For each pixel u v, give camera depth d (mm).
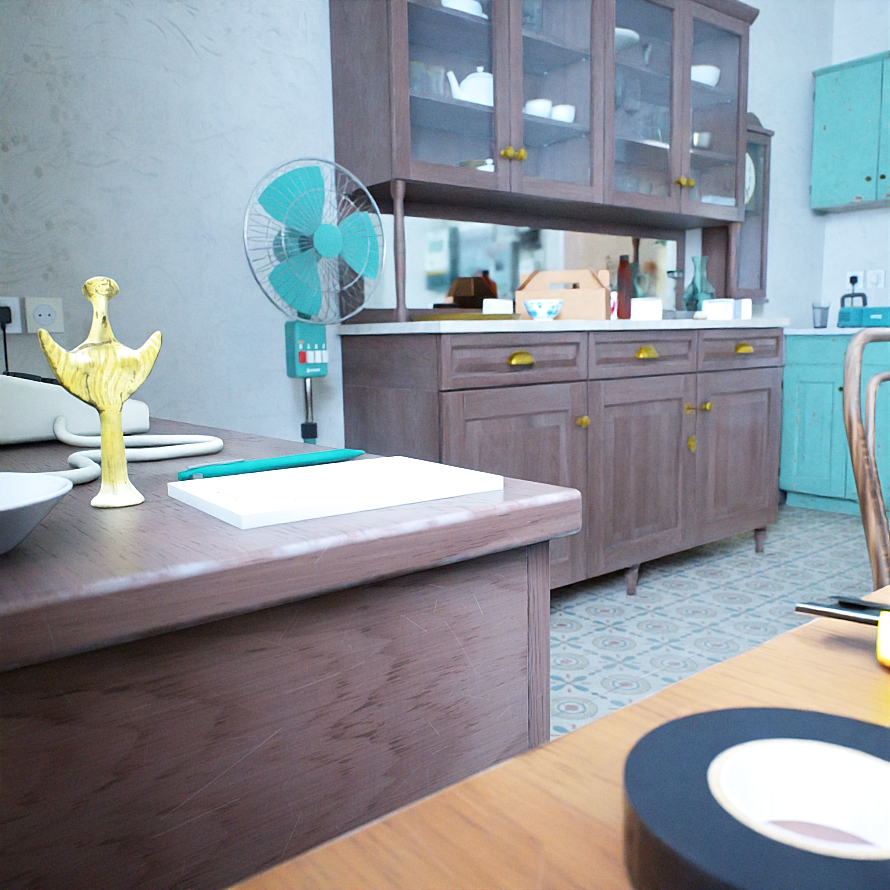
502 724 443
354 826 386
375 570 366
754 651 296
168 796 327
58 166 1995
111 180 2075
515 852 184
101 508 421
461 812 199
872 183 3860
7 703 287
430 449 2230
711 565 3166
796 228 4141
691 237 3604
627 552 2721
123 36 2061
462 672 421
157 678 320
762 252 3710
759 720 204
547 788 209
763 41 3809
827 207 4052
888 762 183
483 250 2799
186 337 2233
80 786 305
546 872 177
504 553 432
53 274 2011
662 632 2472
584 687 2100
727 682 270
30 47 1934
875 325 3807
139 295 2144
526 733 455
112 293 421
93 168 2045
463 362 2204
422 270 2646
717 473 3012
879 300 4148
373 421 2425
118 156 2080
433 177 2308
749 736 196
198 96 2193
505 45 2427
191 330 2240
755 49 3775
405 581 392
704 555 3313
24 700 290
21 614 276
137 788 319
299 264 2050
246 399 2359
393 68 2192
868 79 3828
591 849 184
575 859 181
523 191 2526
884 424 3764
